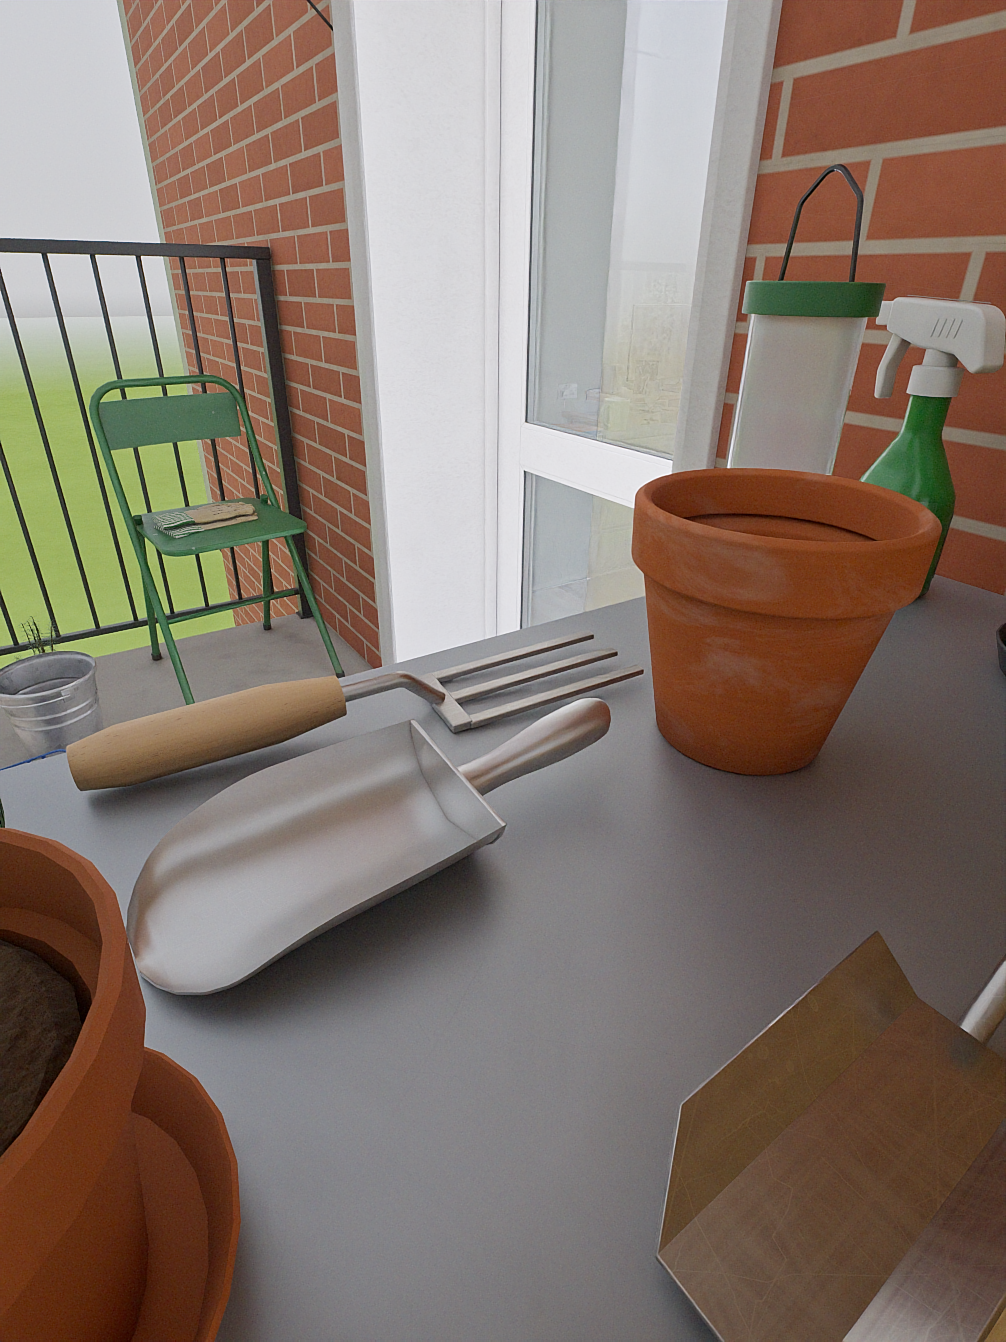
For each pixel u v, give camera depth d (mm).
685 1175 180
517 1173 193
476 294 1647
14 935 160
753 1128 193
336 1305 167
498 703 410
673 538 301
